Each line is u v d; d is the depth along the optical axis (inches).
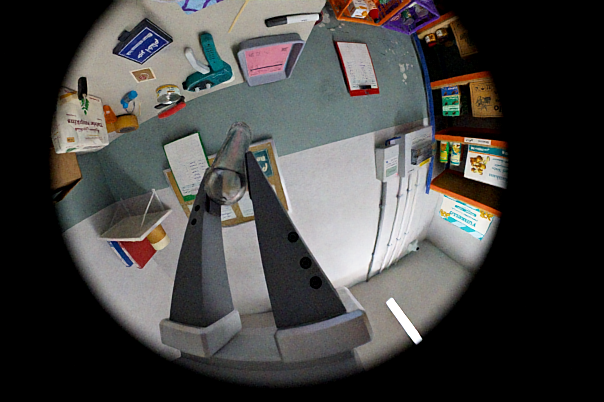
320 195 26.99
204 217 2.22
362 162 26.64
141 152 20.56
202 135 21.75
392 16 15.03
